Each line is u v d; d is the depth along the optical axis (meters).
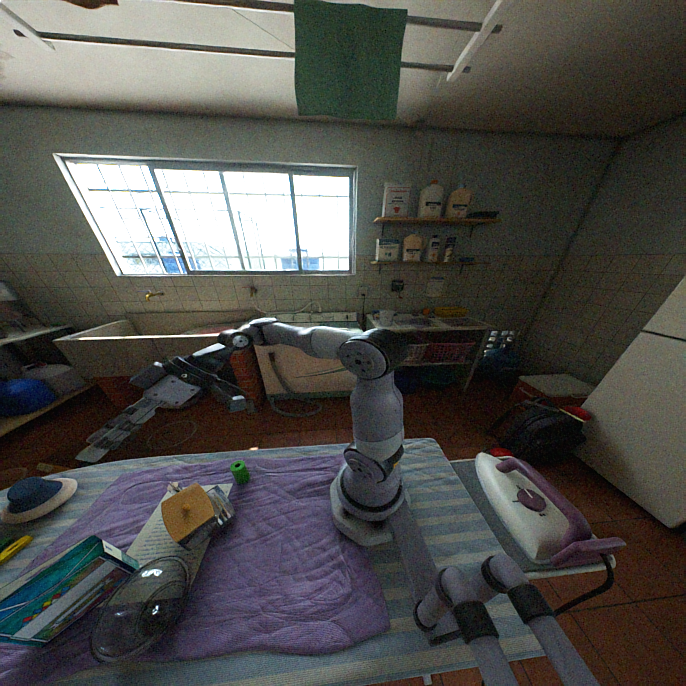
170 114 1.275
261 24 0.793
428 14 0.760
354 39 0.568
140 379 0.263
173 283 1.756
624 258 1.540
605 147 1.544
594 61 0.937
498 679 0.123
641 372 1.042
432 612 0.202
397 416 0.272
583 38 0.841
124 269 1.740
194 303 1.854
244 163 1.449
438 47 0.877
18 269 1.610
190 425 1.638
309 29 0.554
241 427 1.619
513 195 1.649
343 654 0.270
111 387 1.600
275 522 0.405
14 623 0.243
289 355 1.666
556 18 0.771
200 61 0.941
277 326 0.334
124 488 0.465
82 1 0.358
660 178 1.362
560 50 0.889
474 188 1.603
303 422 1.670
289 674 0.257
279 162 1.433
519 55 0.911
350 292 1.925
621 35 0.829
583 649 0.696
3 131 1.252
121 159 1.390
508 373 2.142
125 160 1.394
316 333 0.278
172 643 0.277
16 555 0.360
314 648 0.273
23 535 0.386
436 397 1.979
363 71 0.593
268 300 1.897
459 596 0.158
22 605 0.243
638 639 0.715
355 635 0.283
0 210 1.431
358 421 0.280
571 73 0.998
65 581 0.266
